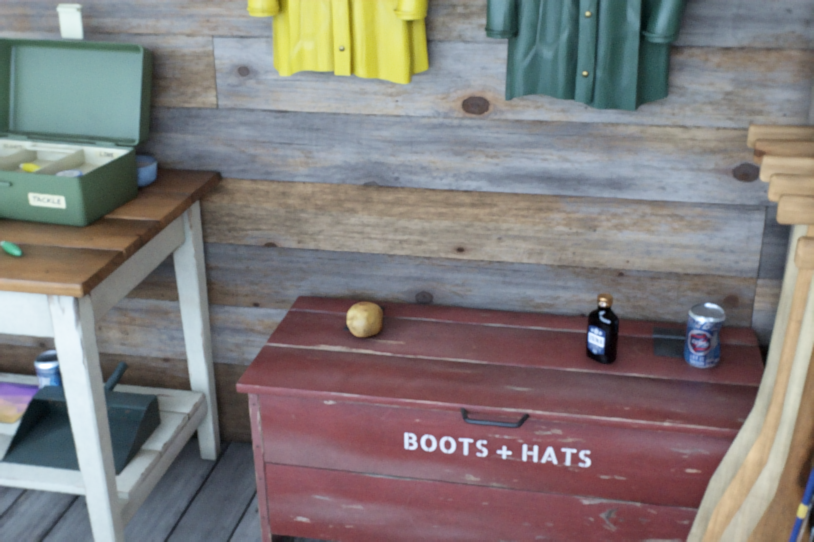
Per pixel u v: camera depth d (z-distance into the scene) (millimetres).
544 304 2242
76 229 1921
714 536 1603
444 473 1961
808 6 1887
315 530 2083
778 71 1947
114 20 2172
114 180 2000
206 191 2187
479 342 2084
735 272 2122
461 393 1893
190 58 2177
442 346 2070
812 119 1908
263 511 2090
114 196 2008
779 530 1382
